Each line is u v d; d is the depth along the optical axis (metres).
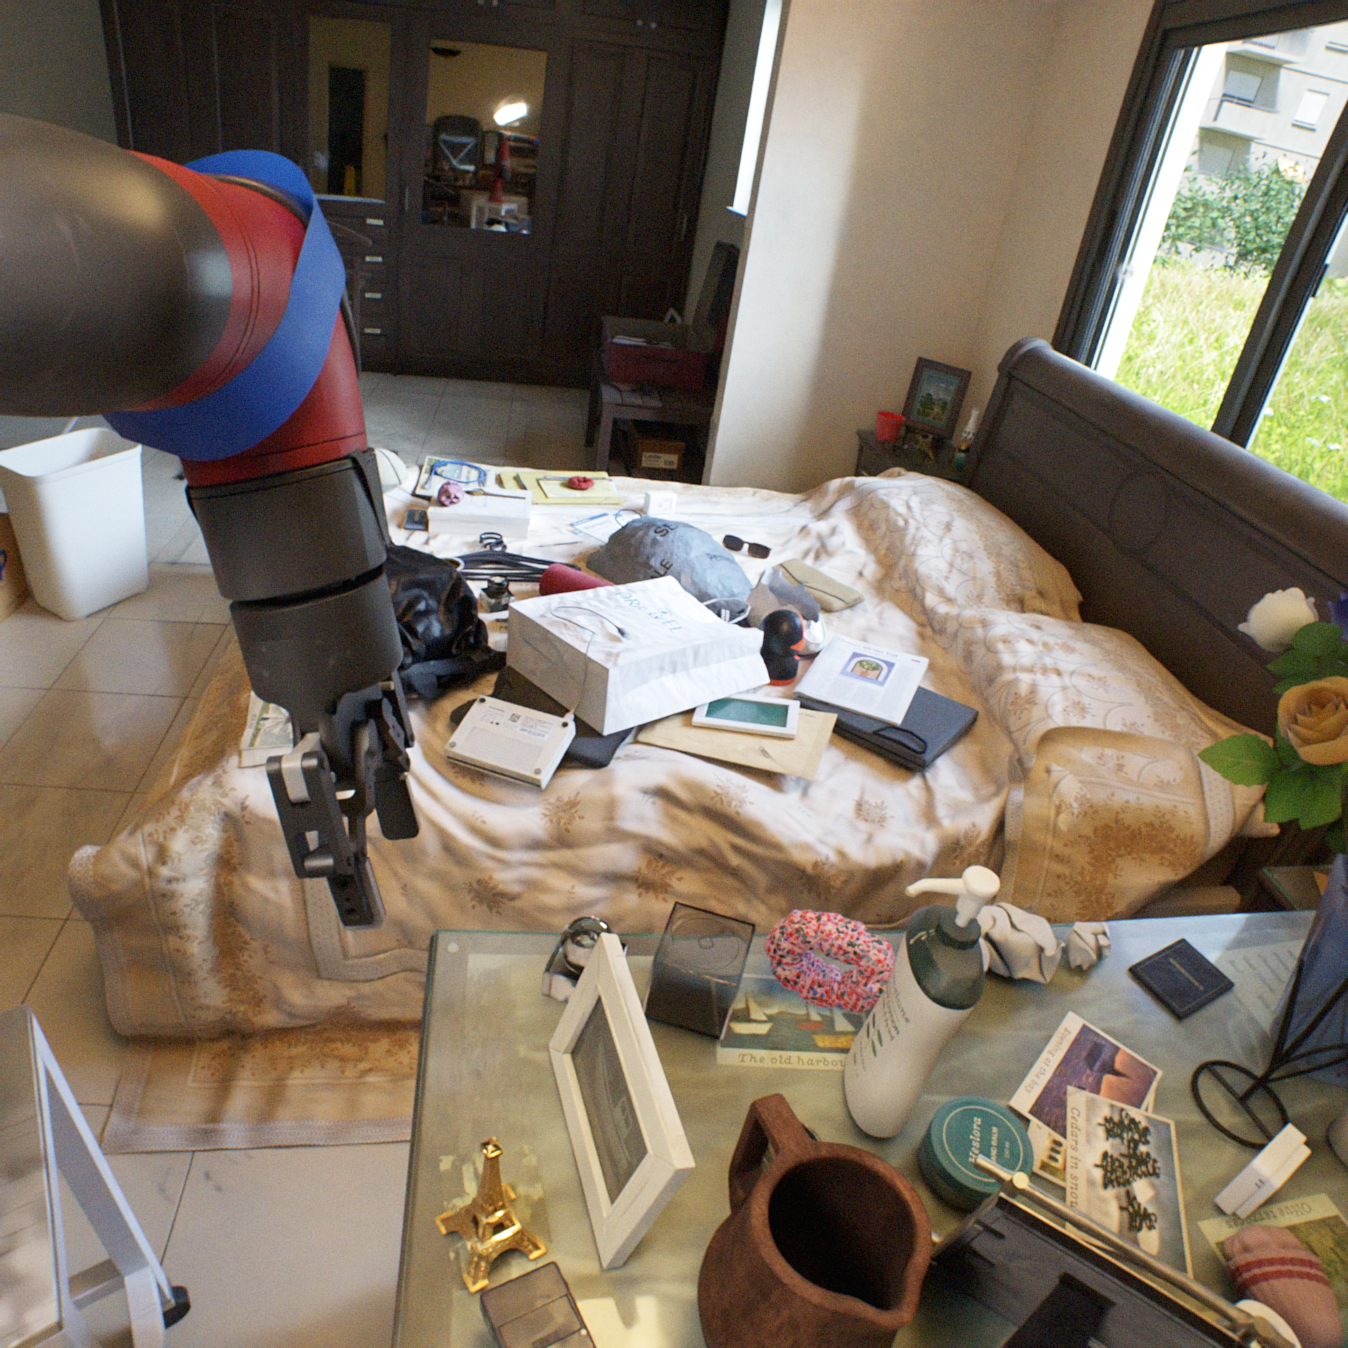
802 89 2.791
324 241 0.336
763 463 3.532
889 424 3.231
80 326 0.221
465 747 1.428
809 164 2.930
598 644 1.548
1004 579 2.224
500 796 1.424
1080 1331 0.470
